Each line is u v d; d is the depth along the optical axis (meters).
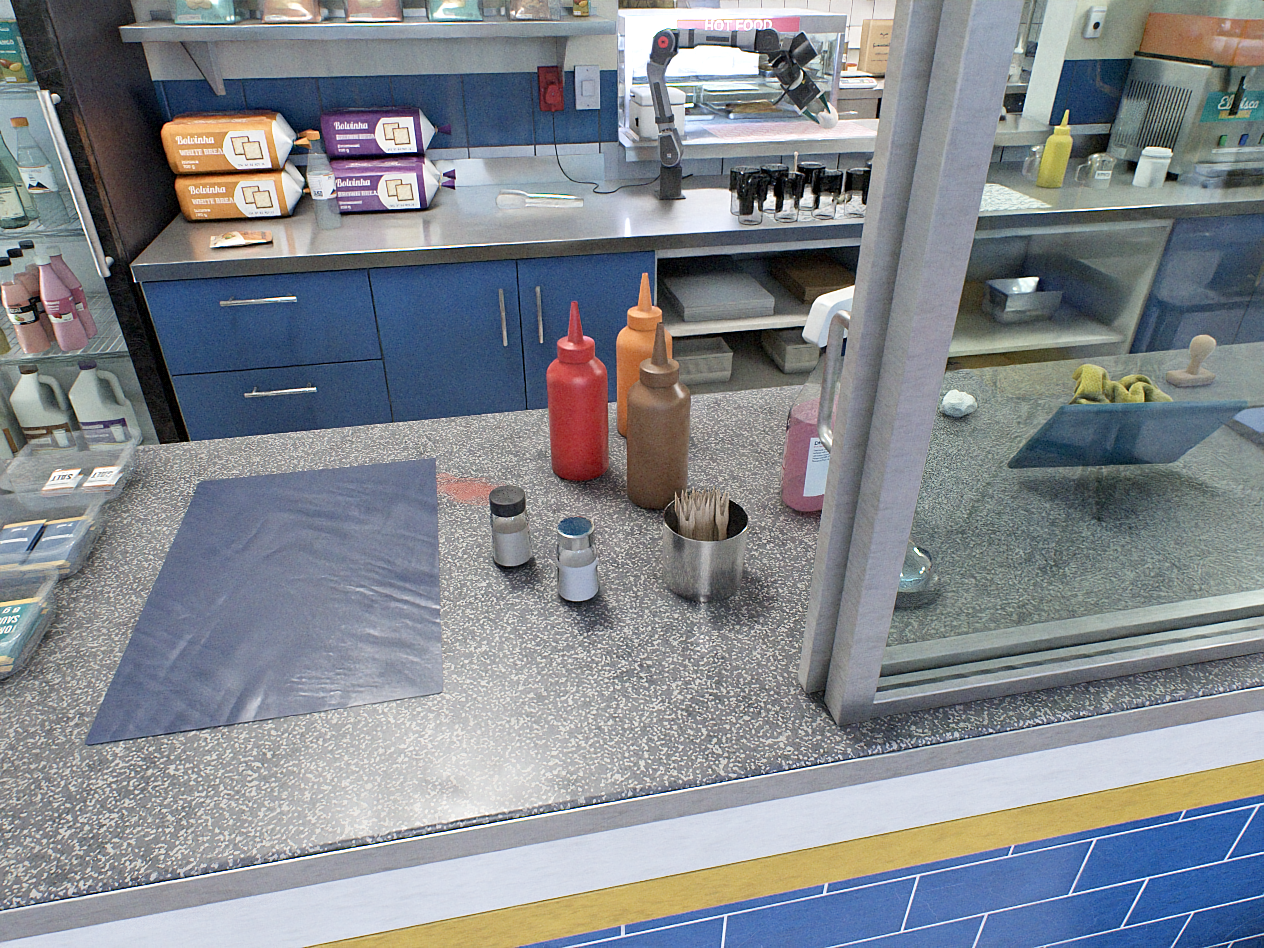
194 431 2.157
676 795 0.651
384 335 2.129
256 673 0.750
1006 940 0.947
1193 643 0.757
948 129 0.456
